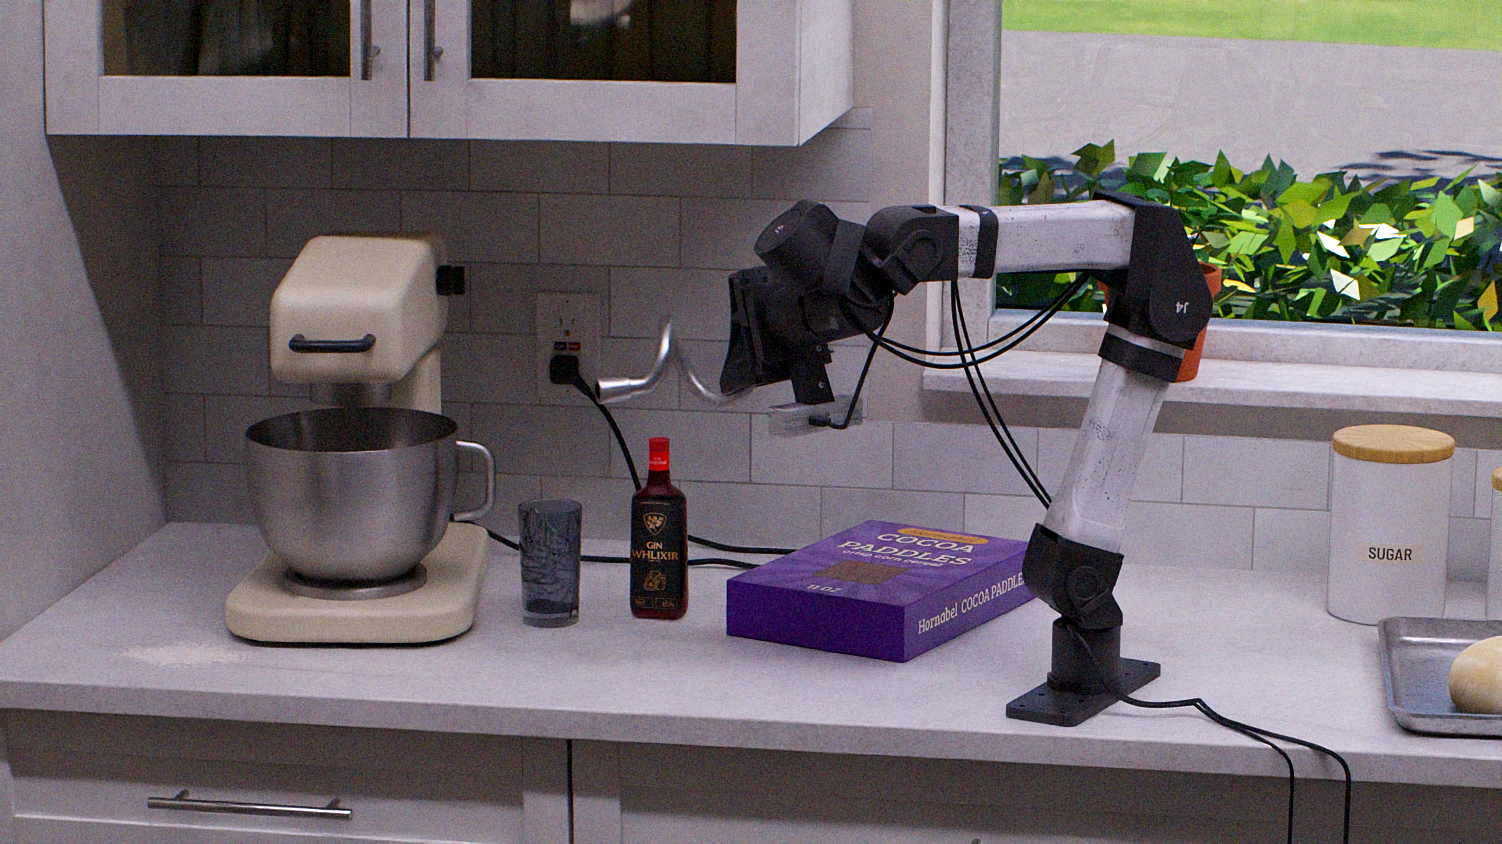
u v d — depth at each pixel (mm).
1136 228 3090
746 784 3199
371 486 3288
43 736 3248
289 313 3243
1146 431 3176
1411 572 3494
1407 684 3312
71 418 3487
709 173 3636
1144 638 3443
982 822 3197
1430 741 3146
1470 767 3109
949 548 3534
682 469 3732
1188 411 3676
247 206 3688
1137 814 3182
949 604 3402
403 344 3271
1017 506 3712
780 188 3635
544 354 3702
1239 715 3205
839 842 3214
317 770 3239
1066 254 3094
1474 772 3110
